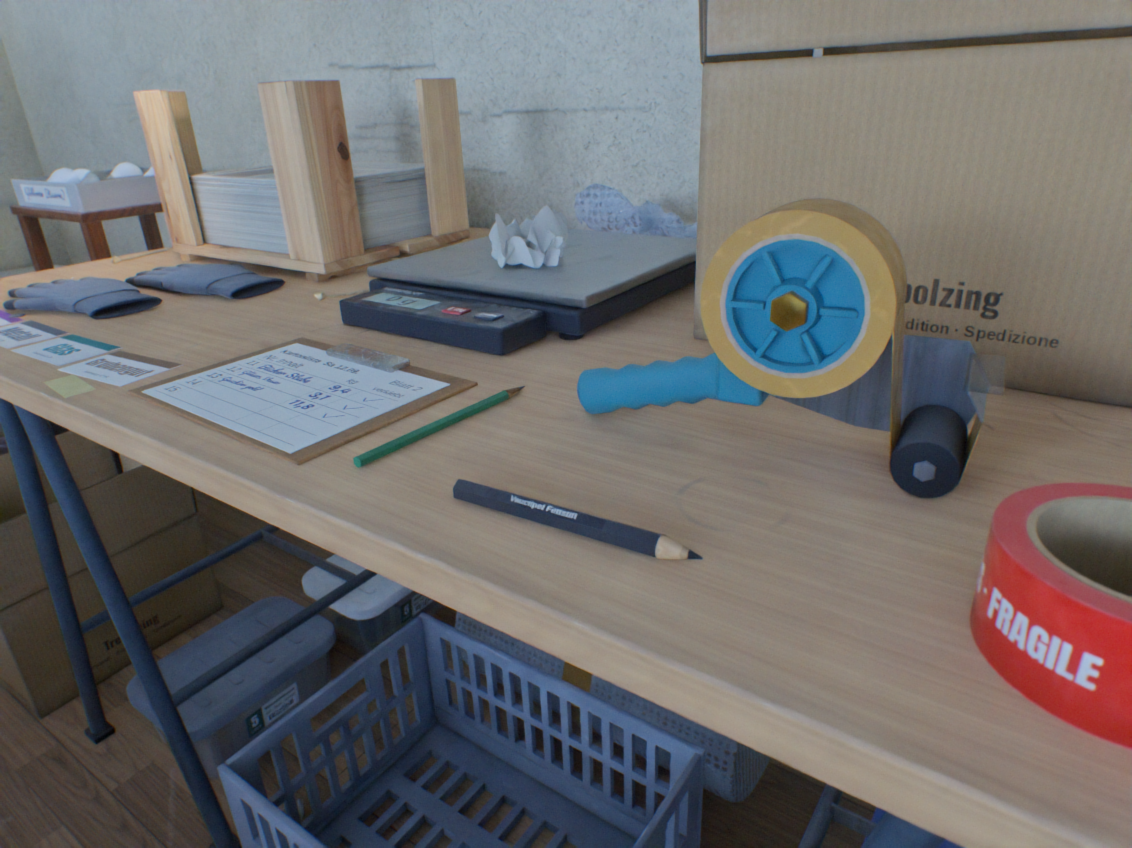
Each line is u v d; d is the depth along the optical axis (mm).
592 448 486
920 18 493
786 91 562
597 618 329
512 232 797
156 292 955
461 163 1110
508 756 1141
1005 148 496
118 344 748
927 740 261
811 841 763
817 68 545
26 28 2105
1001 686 283
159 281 951
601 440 496
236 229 1073
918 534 379
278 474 470
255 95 1629
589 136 1187
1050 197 491
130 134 1984
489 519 409
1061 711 265
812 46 538
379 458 485
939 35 491
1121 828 228
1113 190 471
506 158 1297
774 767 1142
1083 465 438
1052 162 484
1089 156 472
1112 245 481
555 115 1210
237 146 1731
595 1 1102
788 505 410
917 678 288
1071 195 484
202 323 808
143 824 1096
